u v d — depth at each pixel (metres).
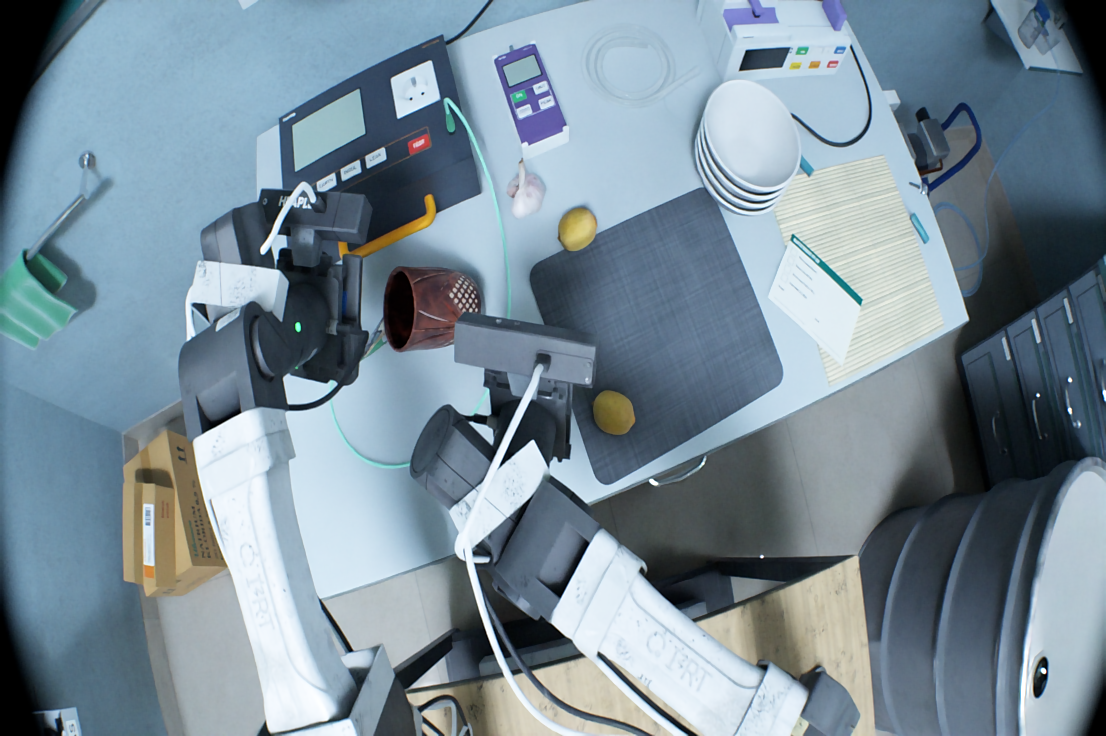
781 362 0.756
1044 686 0.649
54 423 1.078
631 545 1.542
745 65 0.800
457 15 0.818
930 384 1.633
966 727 0.828
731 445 1.593
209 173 0.840
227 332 0.317
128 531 1.194
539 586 0.381
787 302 0.767
